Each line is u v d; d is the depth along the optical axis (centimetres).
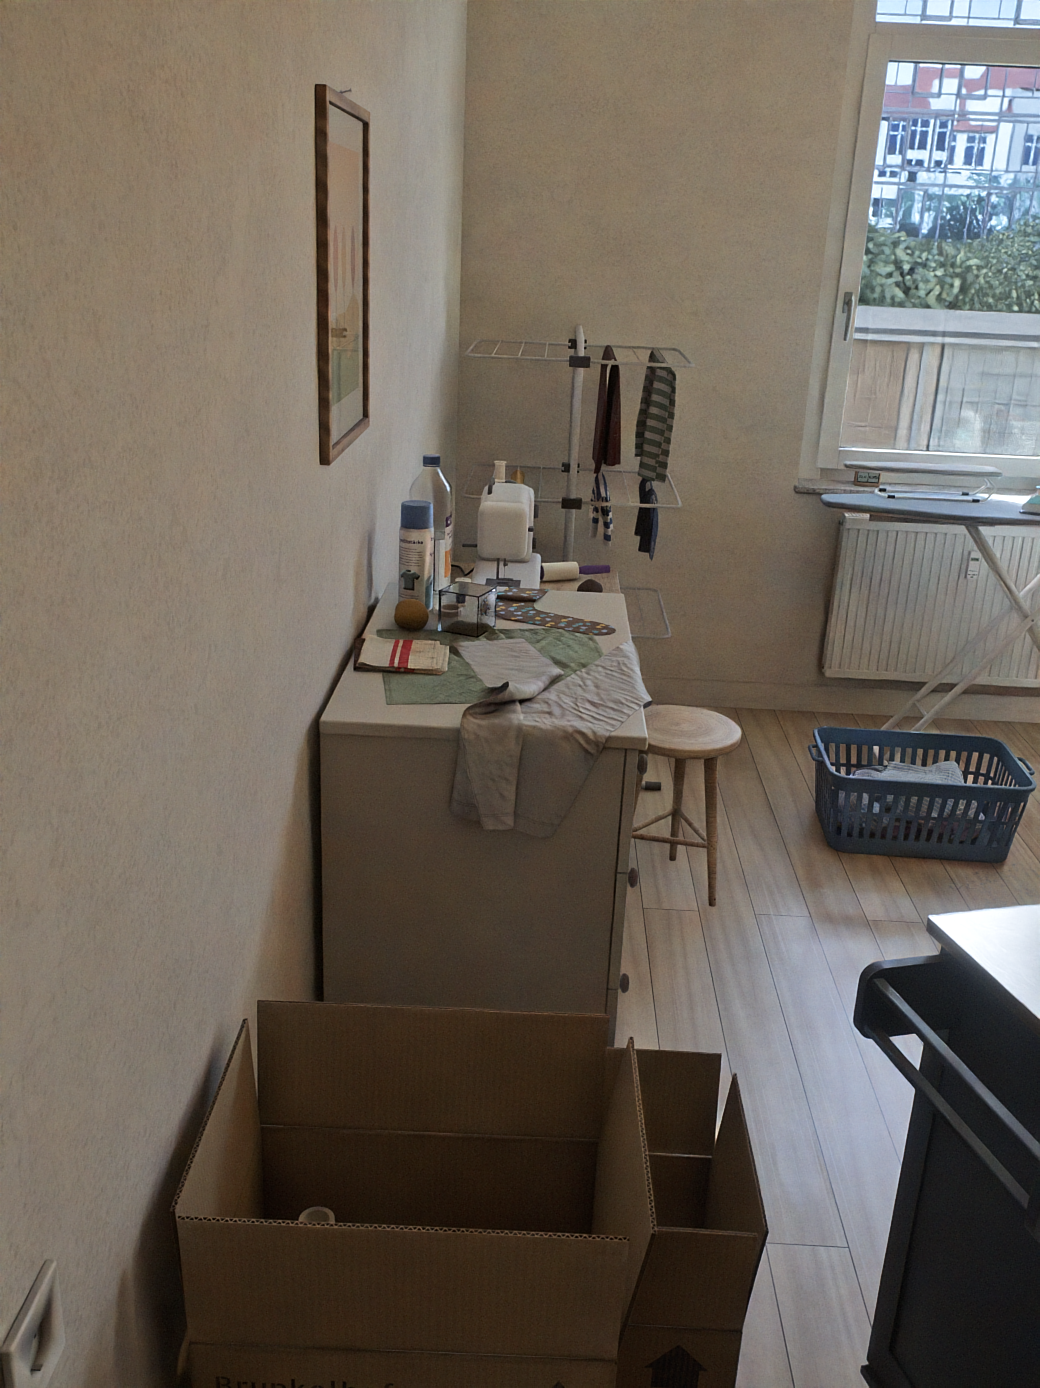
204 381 120.8
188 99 111.2
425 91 292.9
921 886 344.9
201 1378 118.3
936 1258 168.1
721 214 413.0
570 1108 144.5
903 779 364.1
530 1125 145.0
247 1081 139.2
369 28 208.0
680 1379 163.4
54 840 88.8
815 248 415.8
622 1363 162.8
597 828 189.2
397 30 241.2
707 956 306.4
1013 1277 152.0
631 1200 122.9
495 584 304.8
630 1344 161.6
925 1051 167.3
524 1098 144.2
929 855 359.9
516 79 401.0
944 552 438.6
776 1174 235.7
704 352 428.3
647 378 400.9
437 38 313.1
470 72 400.7
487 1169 147.0
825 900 335.2
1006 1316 153.7
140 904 109.1
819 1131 247.6
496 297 424.1
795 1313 205.2
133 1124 110.3
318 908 201.5
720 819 379.4
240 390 134.8
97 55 89.4
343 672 214.8
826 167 407.2
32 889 85.3
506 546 298.9
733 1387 163.6
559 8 393.7
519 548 299.1
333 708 188.3
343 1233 110.5
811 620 459.8
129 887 105.9
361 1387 118.3
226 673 134.9
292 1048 142.9
